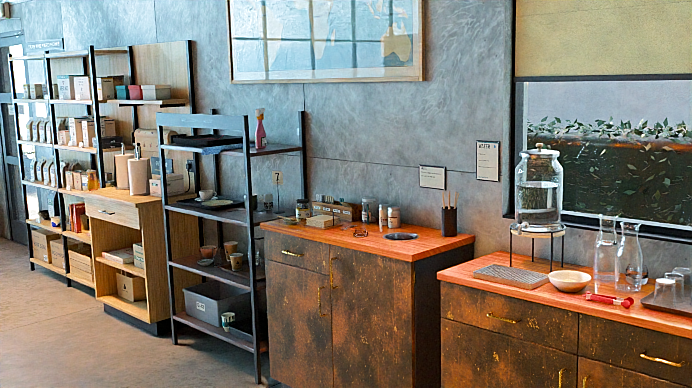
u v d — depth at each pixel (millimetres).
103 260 5053
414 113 3391
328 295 3339
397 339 3053
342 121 3750
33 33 6469
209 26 4491
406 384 3052
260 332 4080
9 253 7084
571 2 2792
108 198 4735
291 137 4067
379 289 3090
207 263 4283
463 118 3191
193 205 4264
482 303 2702
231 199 4456
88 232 5639
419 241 3142
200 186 4811
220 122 3818
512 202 3144
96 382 4000
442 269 3094
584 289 2559
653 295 2435
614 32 2685
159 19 4902
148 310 4633
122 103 4954
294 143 4055
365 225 3503
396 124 3482
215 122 3852
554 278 2605
